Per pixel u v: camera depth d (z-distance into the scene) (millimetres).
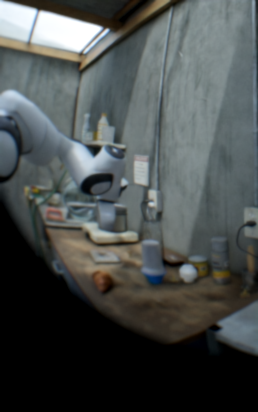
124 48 1932
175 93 1331
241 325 366
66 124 2392
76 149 565
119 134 1632
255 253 818
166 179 1209
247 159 961
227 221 931
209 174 1051
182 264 876
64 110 2407
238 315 413
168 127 1296
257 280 678
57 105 2337
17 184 1610
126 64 1821
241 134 1010
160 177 1242
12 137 232
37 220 1664
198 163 1104
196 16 1407
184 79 1314
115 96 1814
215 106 1132
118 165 610
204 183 1054
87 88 2372
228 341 304
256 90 1008
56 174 2103
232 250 876
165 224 1136
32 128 321
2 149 200
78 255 681
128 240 1026
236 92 1082
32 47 2074
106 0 1782
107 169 580
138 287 582
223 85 1137
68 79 2527
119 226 1043
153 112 1417
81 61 2655
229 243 894
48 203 1272
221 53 1199
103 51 2201
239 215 909
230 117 1065
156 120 1379
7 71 1794
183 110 1256
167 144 1268
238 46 1147
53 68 2362
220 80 1156
